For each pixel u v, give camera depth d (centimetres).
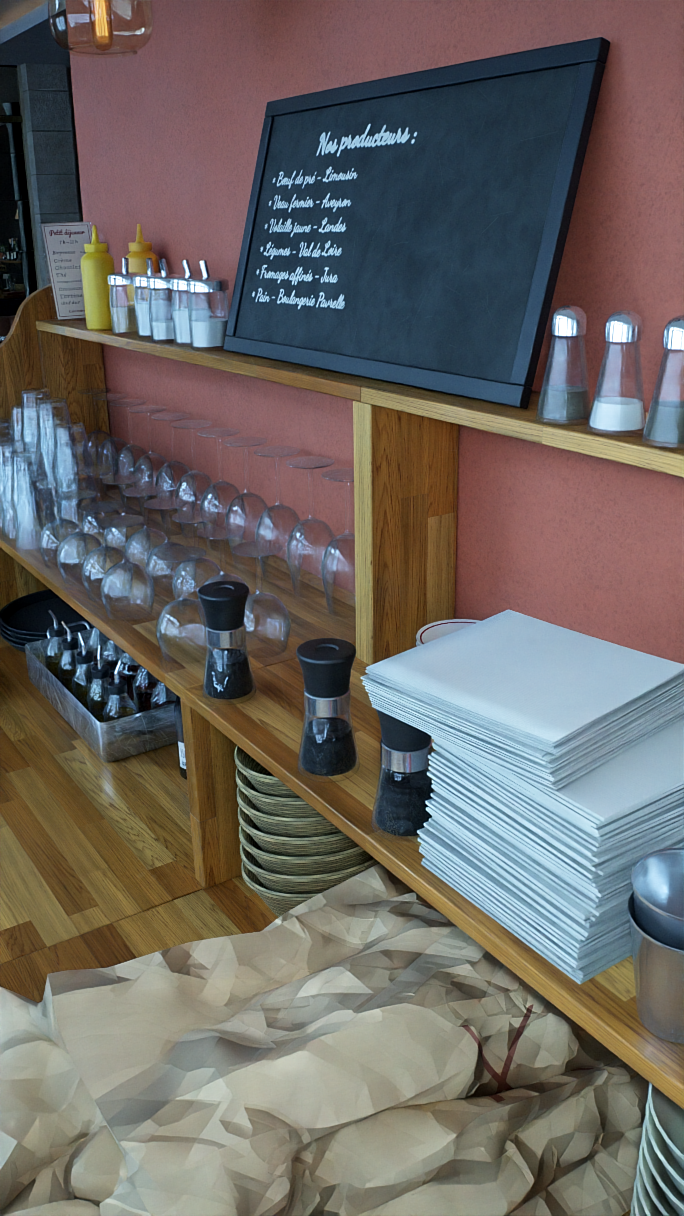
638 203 97.0
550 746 73.9
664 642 106.3
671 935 65.5
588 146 100.5
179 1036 79.4
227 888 134.0
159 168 180.2
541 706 78.9
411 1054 81.3
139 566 169.1
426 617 132.5
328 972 89.5
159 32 169.7
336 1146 79.4
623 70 94.9
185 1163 68.7
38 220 979.6
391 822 93.0
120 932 125.8
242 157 155.9
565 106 98.7
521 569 122.6
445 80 112.8
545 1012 91.3
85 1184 74.9
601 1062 93.3
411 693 83.2
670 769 76.2
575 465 111.6
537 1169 85.2
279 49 141.5
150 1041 78.1
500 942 80.0
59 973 83.9
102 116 196.1
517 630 93.4
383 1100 77.6
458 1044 84.3
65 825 148.6
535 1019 90.8
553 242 99.0
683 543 101.5
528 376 101.8
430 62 116.7
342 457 150.3
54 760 166.7
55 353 215.0
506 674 84.5
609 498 108.5
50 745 171.6
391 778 93.9
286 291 139.2
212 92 159.3
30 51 864.9
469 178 109.8
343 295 128.3
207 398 183.2
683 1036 69.0
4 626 212.0
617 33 94.5
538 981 76.7
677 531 101.8
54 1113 80.8
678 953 65.4
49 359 214.7
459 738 79.5
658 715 82.1
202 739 126.7
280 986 90.5
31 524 194.1
